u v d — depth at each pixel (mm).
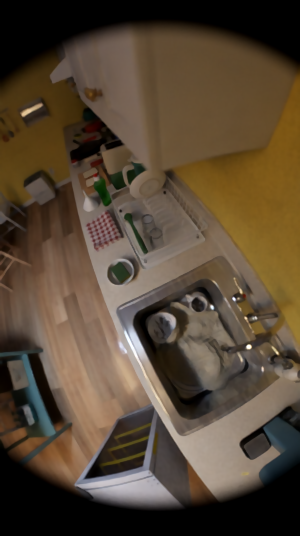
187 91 139
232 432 415
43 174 1910
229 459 359
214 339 723
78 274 1705
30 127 1337
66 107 1376
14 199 2037
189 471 832
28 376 1065
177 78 120
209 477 327
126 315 633
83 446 963
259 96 161
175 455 638
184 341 716
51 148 1757
